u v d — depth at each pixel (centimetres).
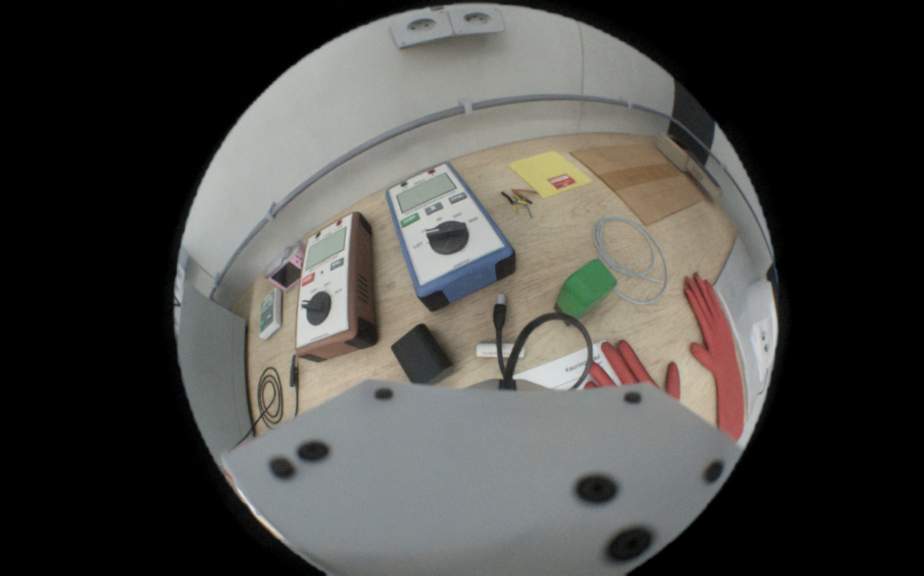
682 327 21.2
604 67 19.4
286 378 26.8
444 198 26.0
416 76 20.4
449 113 26.5
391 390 6.5
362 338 22.7
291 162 23.3
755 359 13.4
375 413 5.3
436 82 22.6
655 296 23.4
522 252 28.1
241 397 23.5
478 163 36.3
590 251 26.9
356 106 21.3
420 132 30.9
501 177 34.0
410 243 24.1
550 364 22.8
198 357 13.1
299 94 12.5
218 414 14.2
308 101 15.2
